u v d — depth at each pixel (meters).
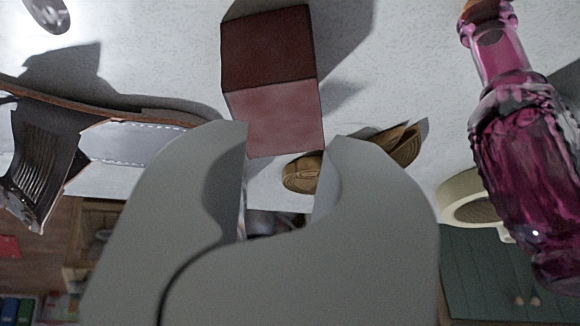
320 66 0.304
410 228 0.109
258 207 0.501
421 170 0.429
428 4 0.260
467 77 0.314
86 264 2.180
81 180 0.445
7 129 0.354
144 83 0.319
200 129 0.159
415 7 0.262
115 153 0.373
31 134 0.306
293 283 0.092
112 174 0.435
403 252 0.102
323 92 0.328
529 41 0.285
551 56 0.297
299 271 0.095
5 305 4.397
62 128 0.316
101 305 0.085
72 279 2.284
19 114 0.310
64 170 0.307
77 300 2.280
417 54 0.295
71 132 0.317
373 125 0.364
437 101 0.338
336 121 0.359
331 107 0.344
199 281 0.091
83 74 0.311
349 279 0.094
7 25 0.273
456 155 0.405
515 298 2.115
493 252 2.245
